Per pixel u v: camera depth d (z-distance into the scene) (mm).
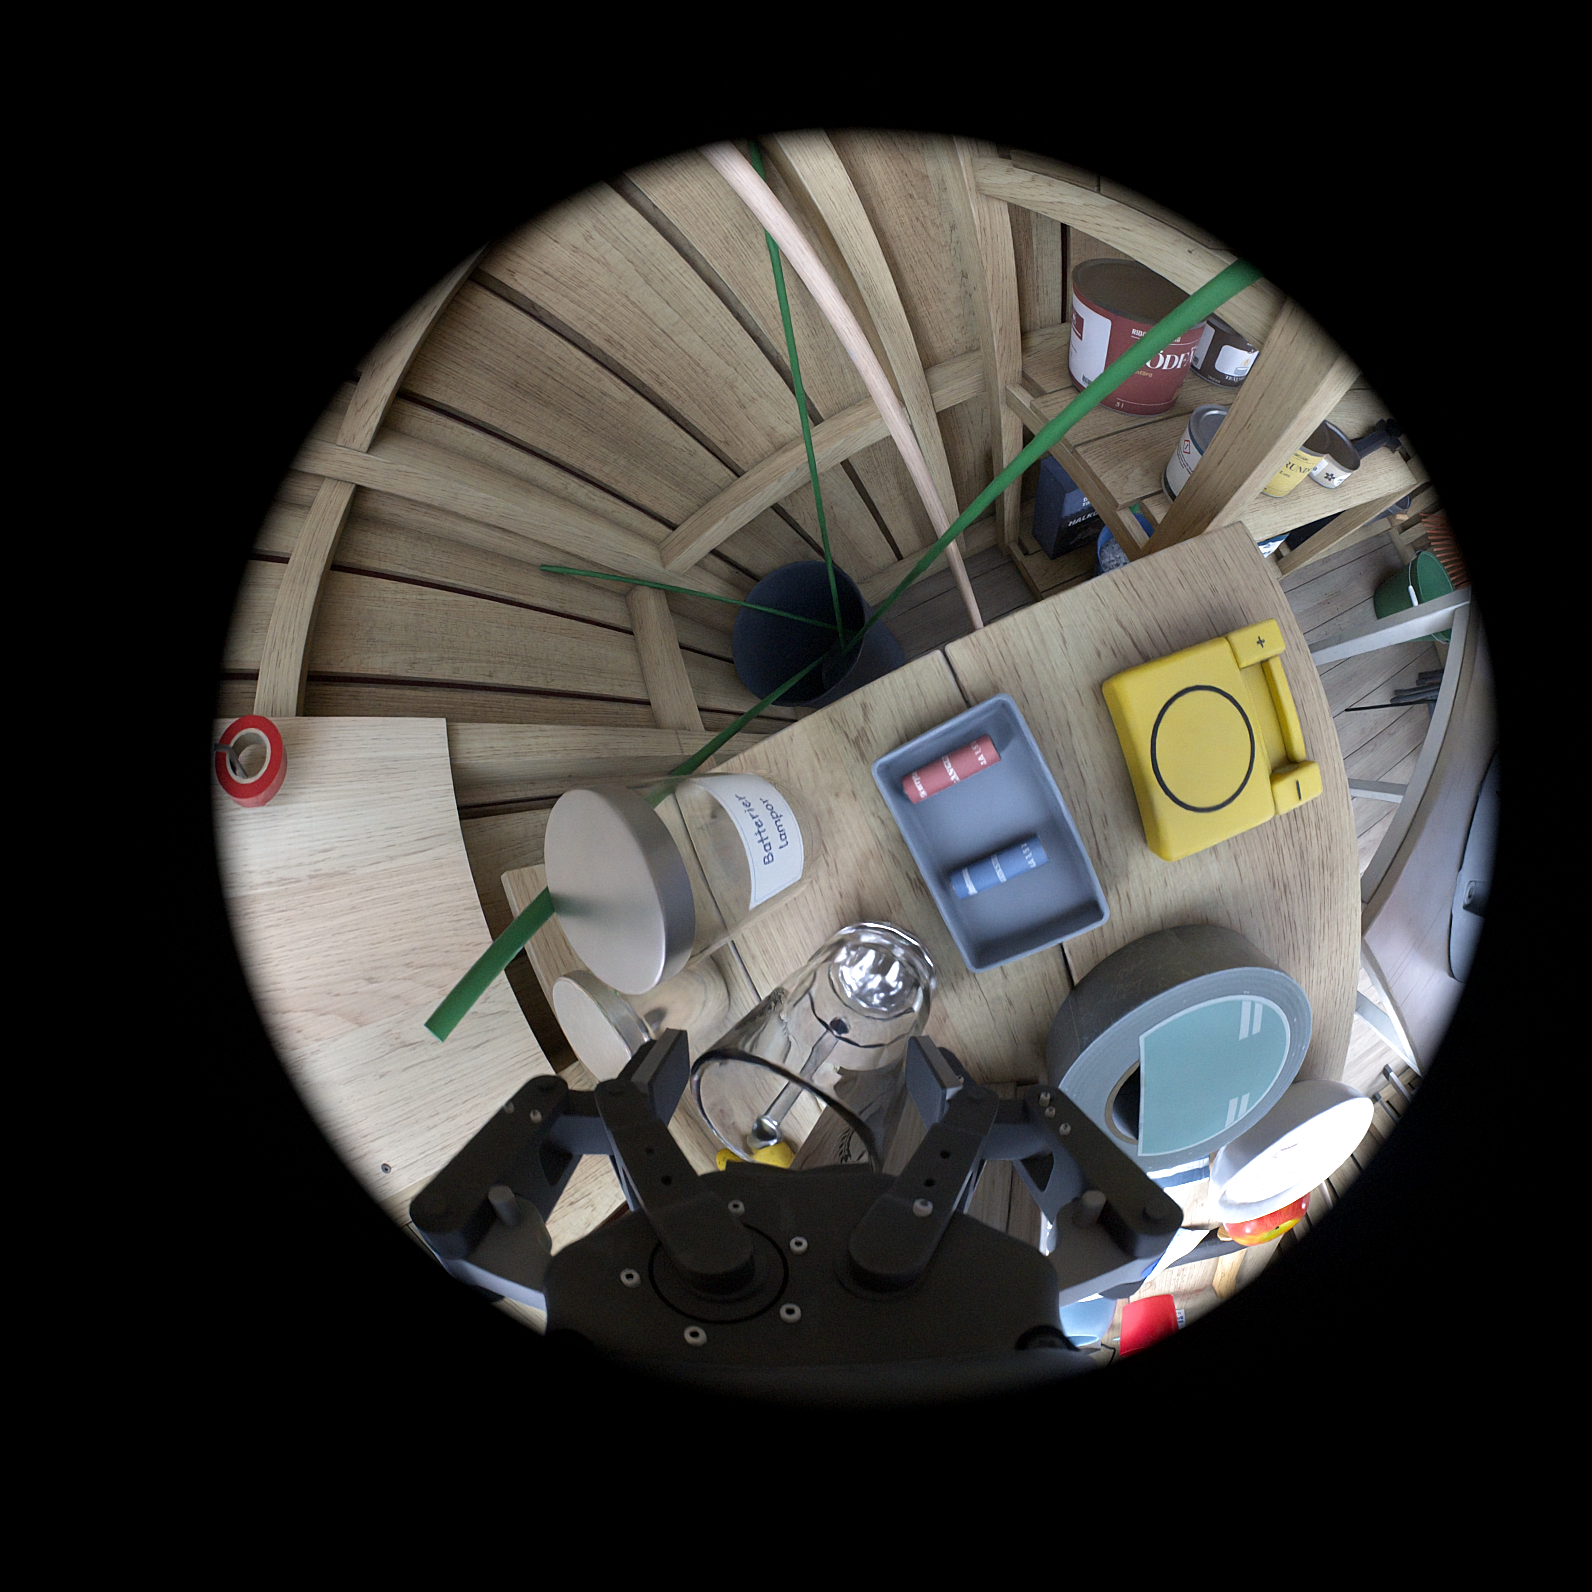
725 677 902
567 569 503
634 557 555
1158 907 160
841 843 219
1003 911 187
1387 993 99
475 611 355
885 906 212
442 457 219
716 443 468
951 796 194
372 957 128
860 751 212
